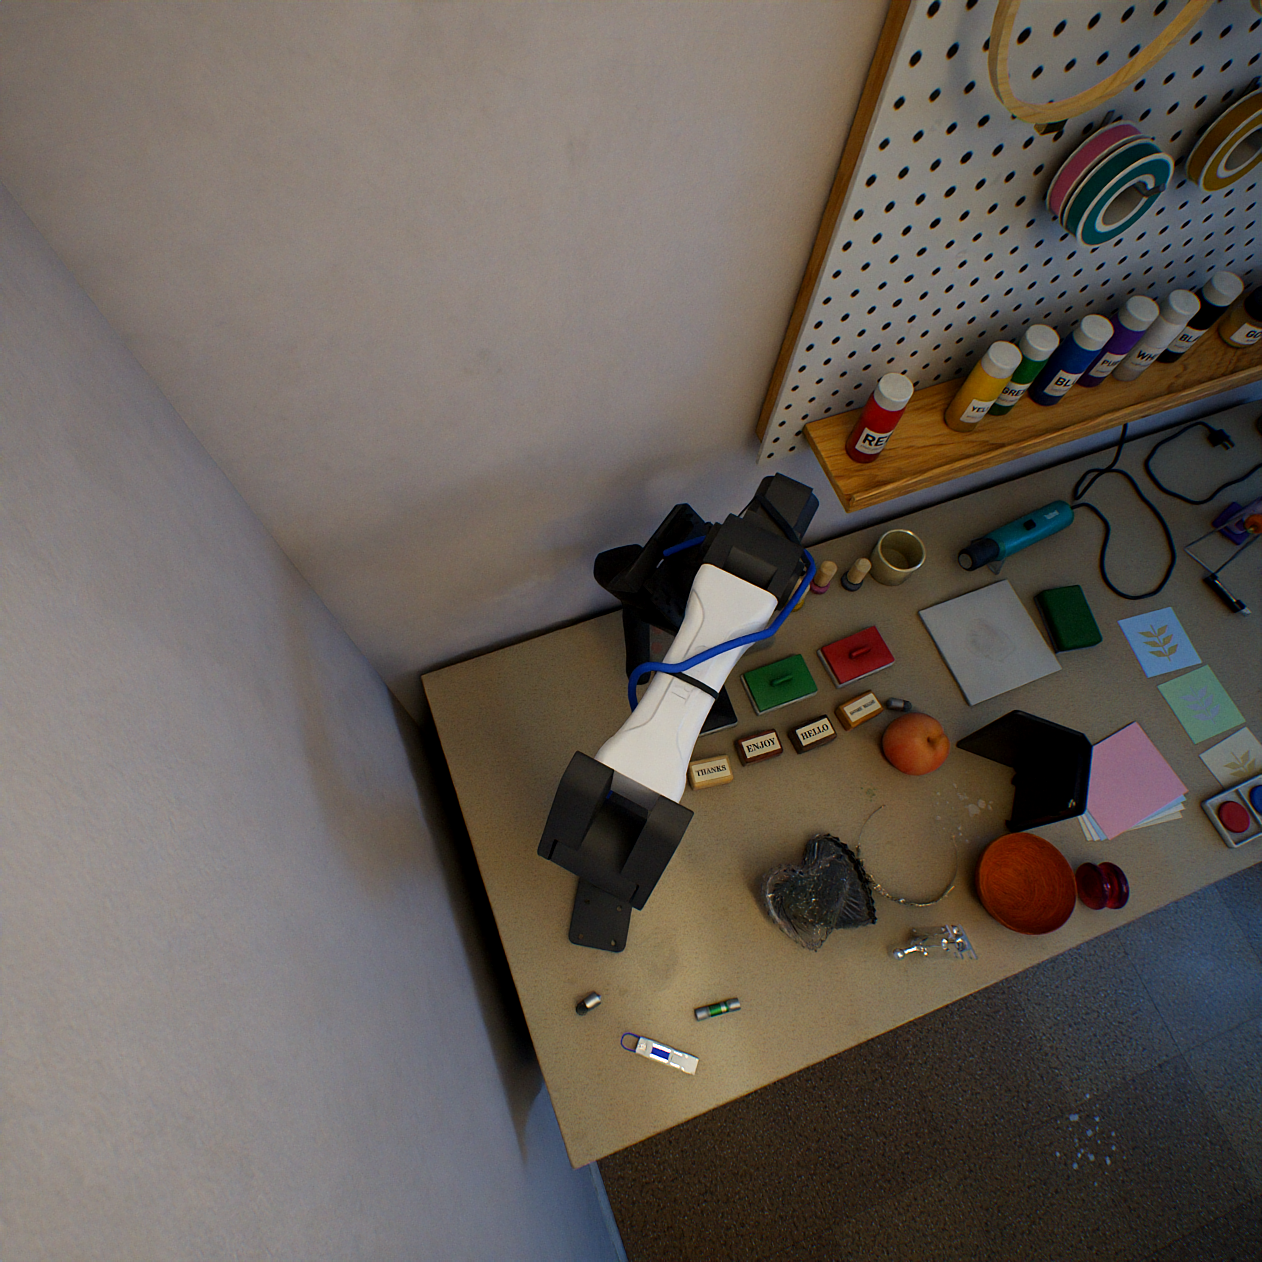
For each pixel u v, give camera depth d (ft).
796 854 3.114
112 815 0.890
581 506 2.642
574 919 2.966
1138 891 3.109
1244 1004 5.756
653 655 3.391
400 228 1.471
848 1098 5.452
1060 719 3.354
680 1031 2.873
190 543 1.472
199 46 1.098
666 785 1.662
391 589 2.683
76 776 0.844
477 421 2.055
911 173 1.651
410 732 3.656
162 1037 0.838
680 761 1.686
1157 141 1.834
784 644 3.431
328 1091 1.240
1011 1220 5.223
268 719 1.587
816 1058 2.857
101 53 1.064
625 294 1.835
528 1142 3.013
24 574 0.875
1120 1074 5.563
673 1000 2.910
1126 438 3.983
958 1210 5.234
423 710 3.867
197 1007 0.932
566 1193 3.583
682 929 2.999
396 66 1.216
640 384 2.161
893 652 3.436
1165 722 3.366
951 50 1.411
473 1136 2.131
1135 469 3.827
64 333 1.208
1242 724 3.375
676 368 2.155
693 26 1.325
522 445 2.218
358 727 2.477
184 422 1.696
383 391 1.836
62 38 1.033
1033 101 1.589
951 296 2.108
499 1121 2.575
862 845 3.136
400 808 2.730
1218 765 3.302
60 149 1.149
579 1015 2.880
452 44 1.216
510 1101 2.925
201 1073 0.891
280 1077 1.088
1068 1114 5.461
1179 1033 5.671
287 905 1.341
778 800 3.188
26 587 0.870
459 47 1.224
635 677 1.820
